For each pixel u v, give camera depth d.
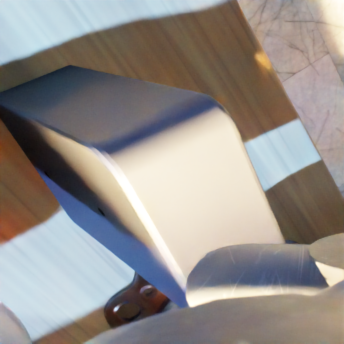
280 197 0.353
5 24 0.243
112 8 0.263
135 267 0.225
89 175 0.180
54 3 0.250
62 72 0.246
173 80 0.290
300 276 0.084
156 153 0.158
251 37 0.303
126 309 0.327
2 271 0.283
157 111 0.166
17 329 0.123
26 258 0.286
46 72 0.259
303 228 0.372
